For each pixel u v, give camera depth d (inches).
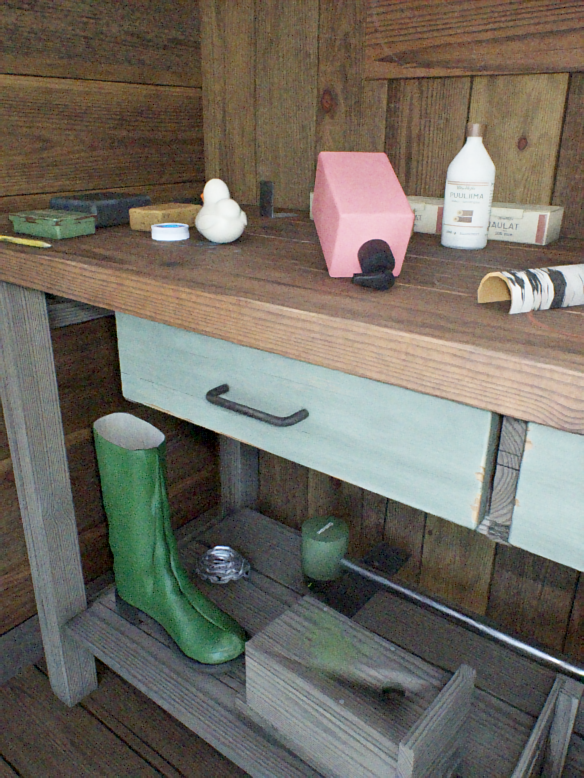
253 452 59.41
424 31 39.16
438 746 31.93
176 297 25.25
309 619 38.49
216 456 64.68
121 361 29.94
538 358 17.33
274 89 47.93
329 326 21.05
